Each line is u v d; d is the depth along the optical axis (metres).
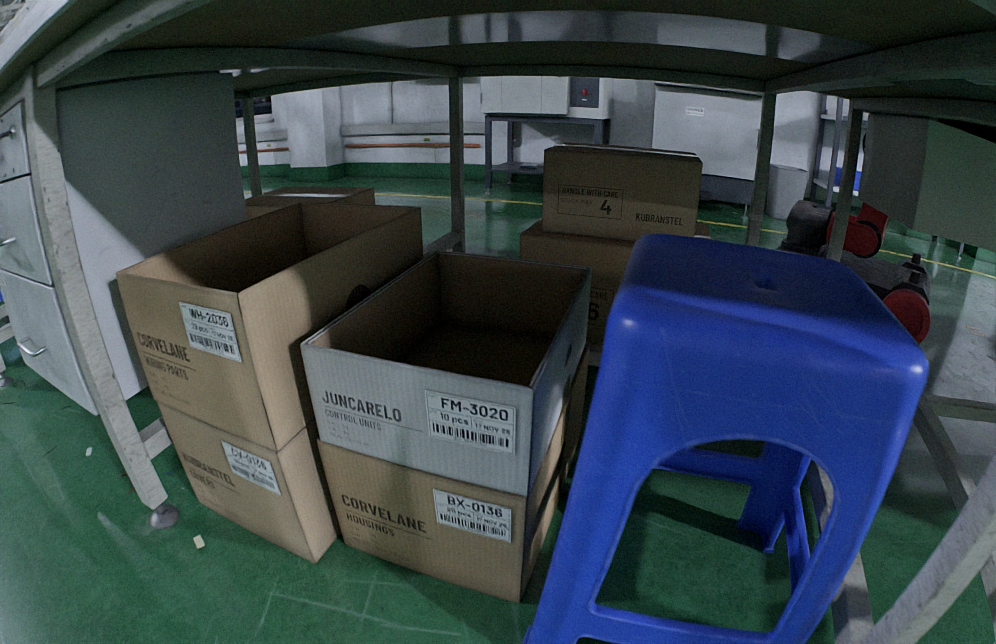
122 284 0.562
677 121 2.786
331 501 0.693
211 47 0.651
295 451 0.602
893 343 0.287
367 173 4.297
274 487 0.602
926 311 1.146
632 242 1.197
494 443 0.502
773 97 1.234
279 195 1.722
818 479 0.586
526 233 1.261
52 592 0.492
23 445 0.803
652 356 0.337
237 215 0.875
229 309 0.489
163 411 0.660
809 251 1.592
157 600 0.549
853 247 1.447
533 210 2.903
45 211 0.450
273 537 0.680
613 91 3.320
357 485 0.620
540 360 0.797
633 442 0.366
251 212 1.586
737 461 0.654
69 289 0.504
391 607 0.604
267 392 0.538
